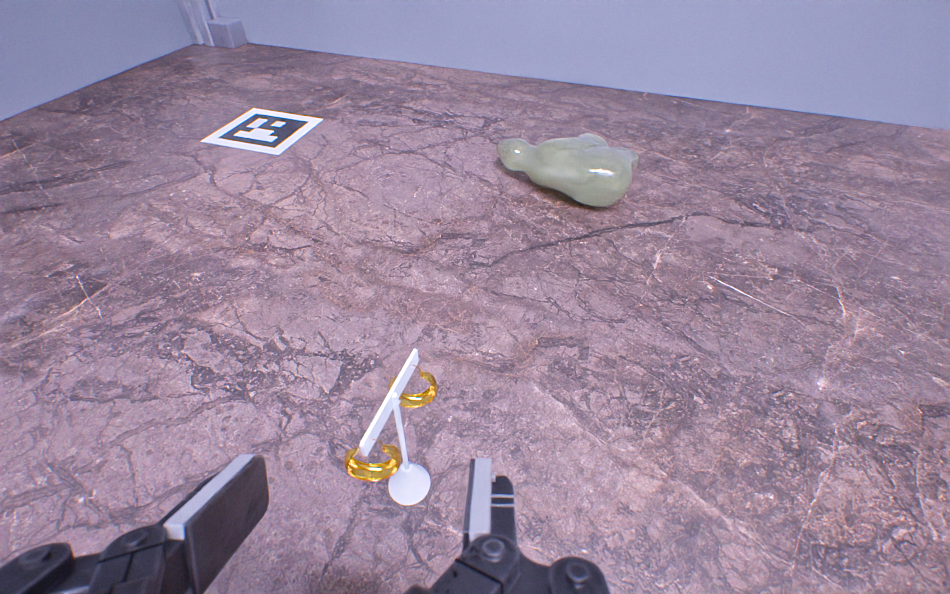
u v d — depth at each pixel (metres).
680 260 0.378
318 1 0.686
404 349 0.299
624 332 0.317
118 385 0.271
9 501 0.221
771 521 0.228
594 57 0.644
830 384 0.291
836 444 0.260
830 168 0.508
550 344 0.306
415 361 0.191
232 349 0.294
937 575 0.213
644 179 0.474
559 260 0.372
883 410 0.278
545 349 0.303
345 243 0.378
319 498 0.228
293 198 0.424
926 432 0.268
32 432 0.248
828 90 0.602
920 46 0.548
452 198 0.434
